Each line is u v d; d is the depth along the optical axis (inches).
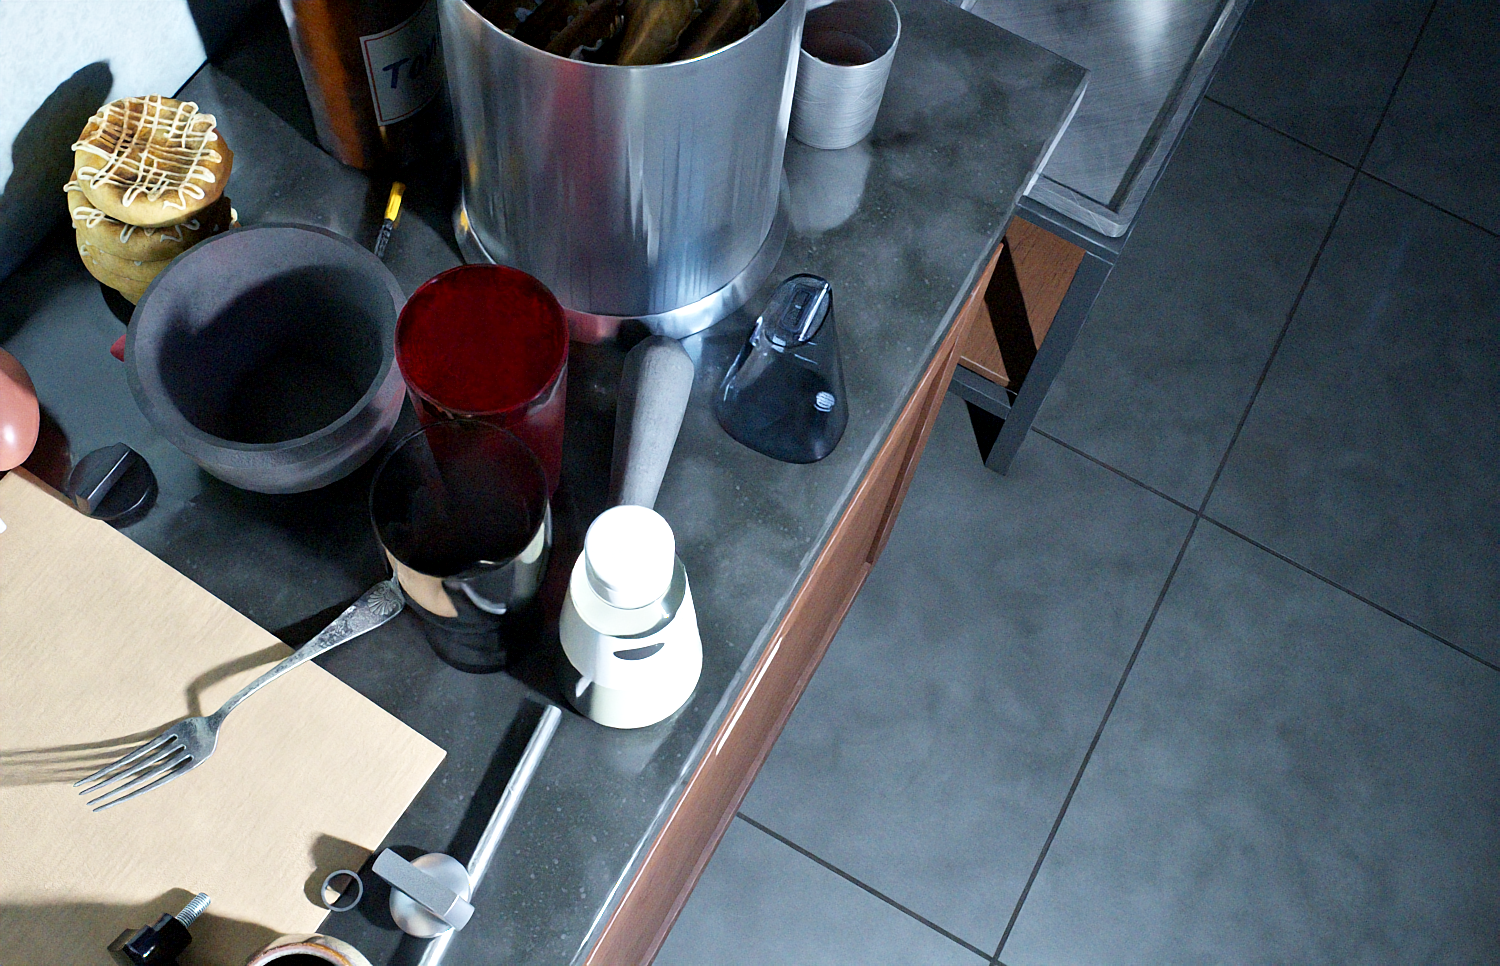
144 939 29.61
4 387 33.76
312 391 36.21
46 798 31.93
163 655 33.39
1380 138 86.92
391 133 37.91
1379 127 87.25
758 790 68.56
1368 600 74.86
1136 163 60.35
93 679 33.05
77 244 36.33
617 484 34.99
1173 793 70.03
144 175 34.64
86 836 31.68
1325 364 80.33
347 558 34.85
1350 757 71.43
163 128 35.19
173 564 34.46
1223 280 82.02
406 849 32.27
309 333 36.24
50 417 35.71
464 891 31.36
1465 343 81.58
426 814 32.61
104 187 34.22
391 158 38.74
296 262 34.73
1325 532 76.22
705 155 32.41
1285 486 77.12
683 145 31.76
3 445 33.68
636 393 35.56
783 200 39.28
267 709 33.08
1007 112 41.67
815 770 69.15
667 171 32.38
